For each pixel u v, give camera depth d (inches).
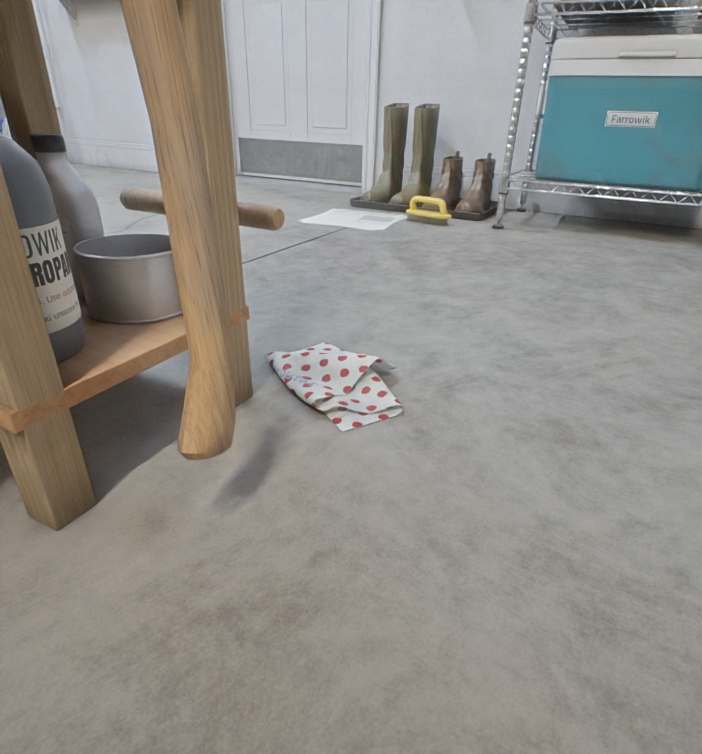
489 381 26.61
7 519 16.55
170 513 17.07
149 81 12.01
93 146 114.49
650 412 24.31
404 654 12.88
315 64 89.79
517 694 12.08
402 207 72.90
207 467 19.35
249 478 18.85
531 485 19.08
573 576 15.30
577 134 58.56
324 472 19.33
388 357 28.83
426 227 64.01
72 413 22.40
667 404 25.08
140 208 26.93
